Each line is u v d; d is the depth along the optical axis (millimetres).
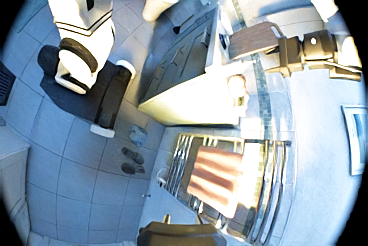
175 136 956
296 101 305
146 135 936
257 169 376
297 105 298
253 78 560
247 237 215
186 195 606
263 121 434
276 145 290
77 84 314
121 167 735
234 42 417
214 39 293
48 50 149
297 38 87
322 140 153
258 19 663
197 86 351
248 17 750
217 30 326
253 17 717
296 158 243
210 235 72
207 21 543
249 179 385
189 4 888
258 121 457
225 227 296
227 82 349
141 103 738
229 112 421
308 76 247
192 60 409
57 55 196
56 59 197
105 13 127
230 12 807
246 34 360
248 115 516
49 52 157
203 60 326
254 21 695
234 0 646
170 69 583
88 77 212
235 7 719
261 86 497
